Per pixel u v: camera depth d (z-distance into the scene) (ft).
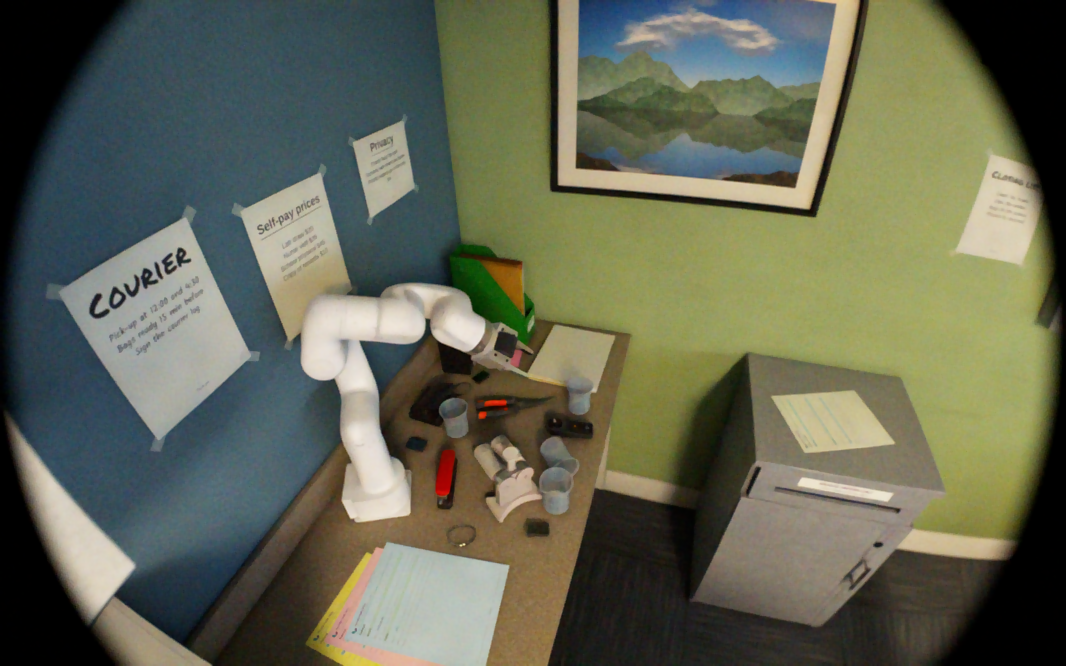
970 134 3.110
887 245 3.847
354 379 3.238
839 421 4.052
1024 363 3.926
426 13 3.771
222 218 2.351
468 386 4.613
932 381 4.412
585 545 6.289
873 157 3.496
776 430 4.018
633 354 5.429
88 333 1.760
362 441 3.020
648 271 4.754
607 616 5.495
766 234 4.162
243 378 2.667
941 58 2.896
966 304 3.866
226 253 2.417
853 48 3.075
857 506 3.756
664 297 4.870
